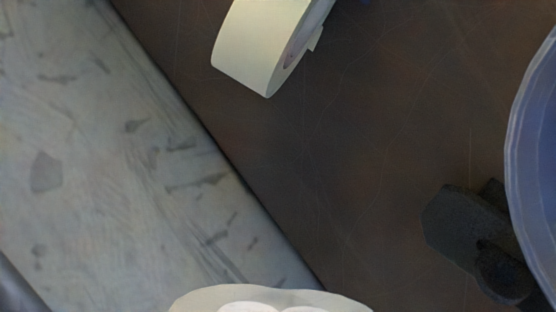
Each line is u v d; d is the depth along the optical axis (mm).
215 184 542
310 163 527
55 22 506
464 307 538
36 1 502
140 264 507
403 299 550
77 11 515
